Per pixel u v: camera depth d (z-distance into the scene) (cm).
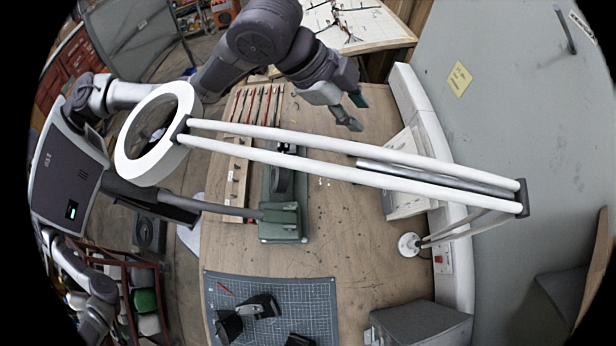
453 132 41.1
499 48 20.1
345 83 21.1
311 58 18.3
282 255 41.8
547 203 13.9
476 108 31.6
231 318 29.2
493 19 18.1
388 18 71.1
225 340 23.2
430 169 10.3
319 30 79.0
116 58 55.6
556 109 11.0
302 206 46.4
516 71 18.0
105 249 57.7
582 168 6.5
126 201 45.3
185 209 86.8
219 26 257.5
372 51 65.1
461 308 25.3
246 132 12.5
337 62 20.4
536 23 8.2
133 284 59.5
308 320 34.6
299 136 11.7
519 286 15.3
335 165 10.6
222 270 38.4
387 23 69.0
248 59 16.7
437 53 41.6
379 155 10.8
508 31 15.9
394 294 38.4
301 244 43.4
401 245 43.0
